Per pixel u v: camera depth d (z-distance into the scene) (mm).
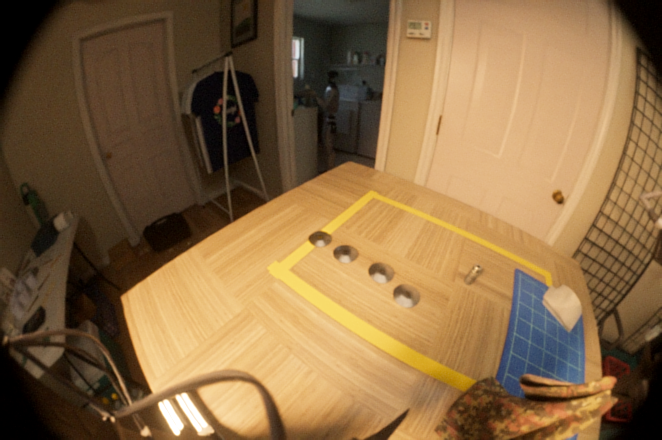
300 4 1817
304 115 1939
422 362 283
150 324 288
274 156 1743
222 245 491
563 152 519
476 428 151
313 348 309
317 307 374
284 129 1525
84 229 958
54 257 384
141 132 1260
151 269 1300
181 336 288
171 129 1514
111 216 1197
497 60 533
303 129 2018
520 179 724
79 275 894
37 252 328
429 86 793
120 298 1013
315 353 302
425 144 950
